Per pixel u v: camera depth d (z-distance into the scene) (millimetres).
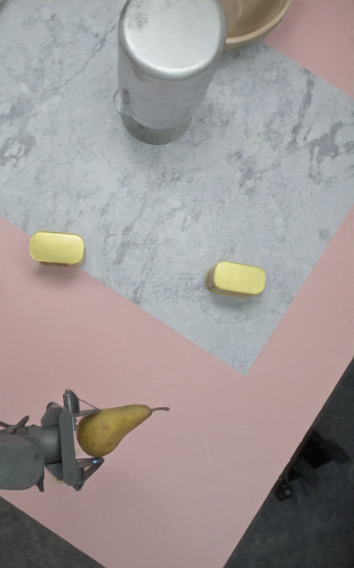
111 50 1074
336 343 1036
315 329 1038
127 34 765
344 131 1063
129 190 1055
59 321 1039
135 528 1013
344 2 1083
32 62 1073
